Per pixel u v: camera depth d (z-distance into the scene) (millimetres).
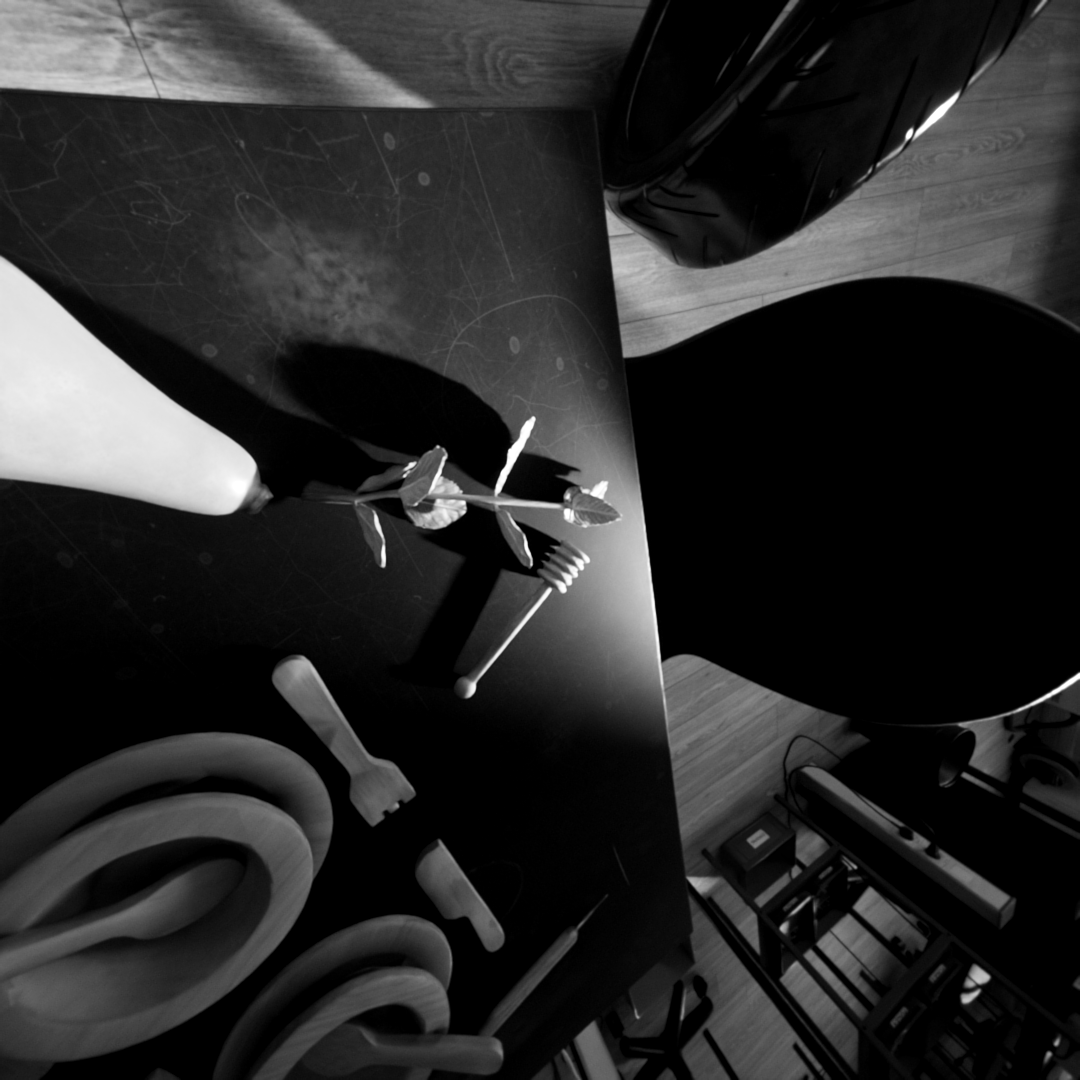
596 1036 1363
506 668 270
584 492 237
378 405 204
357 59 754
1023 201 1629
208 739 196
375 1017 272
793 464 478
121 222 156
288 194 173
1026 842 1723
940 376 362
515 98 866
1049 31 1462
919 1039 1428
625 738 331
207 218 165
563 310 231
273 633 208
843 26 495
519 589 260
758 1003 2326
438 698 255
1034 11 504
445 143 191
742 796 1832
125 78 655
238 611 200
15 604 168
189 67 677
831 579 501
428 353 208
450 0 790
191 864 195
